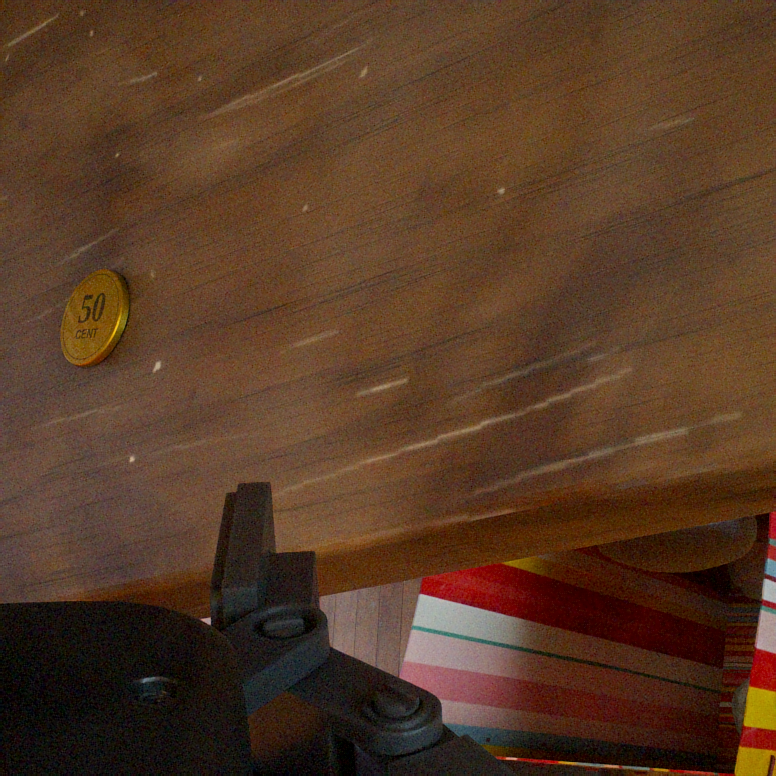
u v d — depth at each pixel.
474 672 0.993
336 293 0.353
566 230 0.313
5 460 0.422
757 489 0.285
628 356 0.295
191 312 0.386
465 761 0.215
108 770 0.179
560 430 0.301
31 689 0.193
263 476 0.353
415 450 0.324
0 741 0.183
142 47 0.432
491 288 0.322
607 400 0.295
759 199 0.285
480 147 0.335
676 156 0.300
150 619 0.208
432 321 0.331
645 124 0.307
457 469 0.315
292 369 0.356
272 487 0.350
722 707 1.143
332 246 0.358
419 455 0.323
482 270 0.325
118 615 0.209
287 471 0.348
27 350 0.429
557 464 0.299
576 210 0.313
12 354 0.433
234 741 0.194
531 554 0.329
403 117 0.354
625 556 0.385
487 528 0.313
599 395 0.297
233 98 0.398
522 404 0.309
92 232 0.424
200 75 0.410
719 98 0.297
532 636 1.029
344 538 0.331
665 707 1.106
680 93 0.303
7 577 0.407
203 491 0.365
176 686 0.195
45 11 0.472
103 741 0.184
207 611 0.386
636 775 1.180
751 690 0.800
